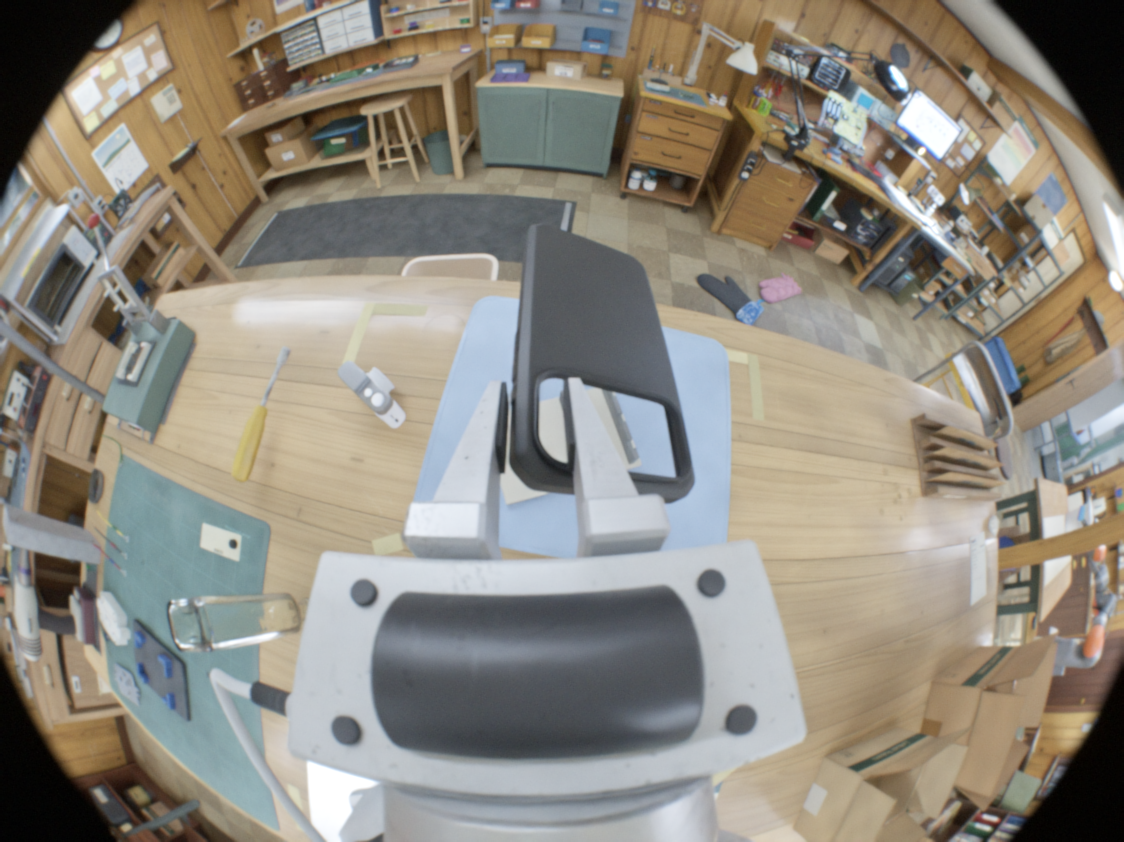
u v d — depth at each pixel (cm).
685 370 43.2
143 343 31.6
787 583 35.1
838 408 44.0
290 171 165.9
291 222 171.2
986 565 36.1
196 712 20.3
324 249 161.7
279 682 26.1
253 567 30.4
